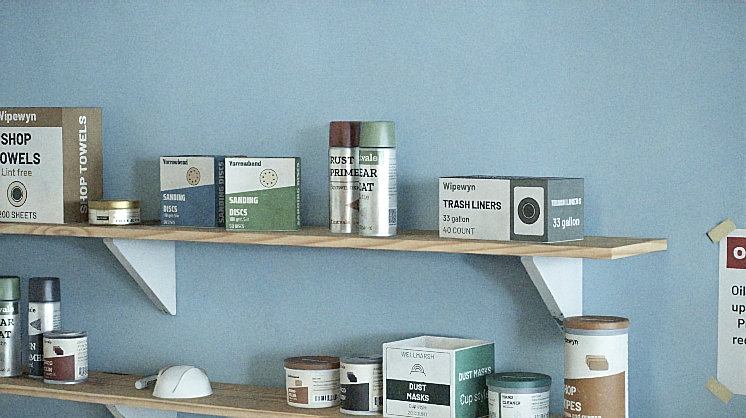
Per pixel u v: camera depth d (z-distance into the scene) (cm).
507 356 324.6
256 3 349.1
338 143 324.2
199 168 340.5
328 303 344.0
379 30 335.1
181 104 359.7
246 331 354.3
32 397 384.2
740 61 299.3
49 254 379.7
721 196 302.2
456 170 328.1
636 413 312.2
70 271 377.0
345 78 339.4
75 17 372.8
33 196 357.9
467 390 311.5
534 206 299.4
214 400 335.5
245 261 353.6
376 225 316.5
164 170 345.5
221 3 353.4
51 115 354.5
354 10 337.7
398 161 334.4
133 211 349.1
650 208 308.9
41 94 378.6
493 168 324.2
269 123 349.0
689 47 303.8
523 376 309.9
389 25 333.9
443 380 309.2
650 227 309.0
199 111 357.5
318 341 345.6
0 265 387.0
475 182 307.1
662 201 307.7
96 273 373.3
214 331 358.4
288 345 349.3
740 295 301.2
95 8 369.9
